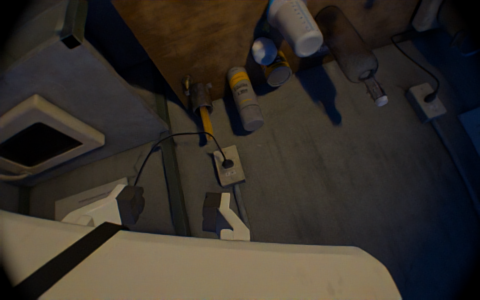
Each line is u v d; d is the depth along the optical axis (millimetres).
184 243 88
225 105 815
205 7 503
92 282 68
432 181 611
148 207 731
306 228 631
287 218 649
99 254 78
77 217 104
